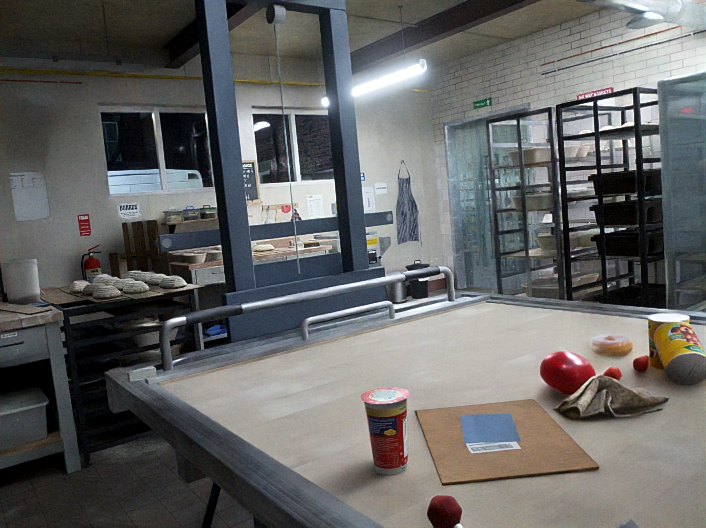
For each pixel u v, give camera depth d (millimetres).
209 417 1108
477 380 1200
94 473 3028
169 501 2655
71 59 3748
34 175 5083
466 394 1122
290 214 6619
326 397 1182
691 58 5139
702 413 923
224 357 1570
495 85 6937
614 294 3230
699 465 758
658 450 813
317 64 6776
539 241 3613
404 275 1947
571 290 3186
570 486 740
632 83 5604
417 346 1523
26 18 4550
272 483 792
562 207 3150
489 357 1359
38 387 3306
